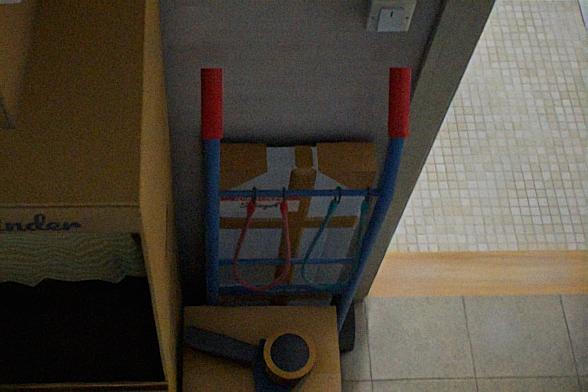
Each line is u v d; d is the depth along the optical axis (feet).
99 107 2.744
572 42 8.317
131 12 2.933
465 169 7.593
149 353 6.660
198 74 4.239
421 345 6.805
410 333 6.850
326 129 4.721
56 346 6.662
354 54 4.132
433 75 4.235
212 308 5.494
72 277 4.767
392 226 5.742
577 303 7.020
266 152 4.700
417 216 7.354
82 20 2.909
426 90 4.348
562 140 7.773
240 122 4.634
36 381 6.527
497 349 6.810
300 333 5.255
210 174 4.144
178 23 3.892
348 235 5.435
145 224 2.814
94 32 2.887
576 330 6.908
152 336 6.726
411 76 4.305
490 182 7.538
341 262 5.042
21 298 6.624
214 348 5.237
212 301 5.483
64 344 6.672
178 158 4.953
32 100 2.748
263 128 4.694
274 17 3.874
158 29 3.675
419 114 4.542
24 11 2.741
